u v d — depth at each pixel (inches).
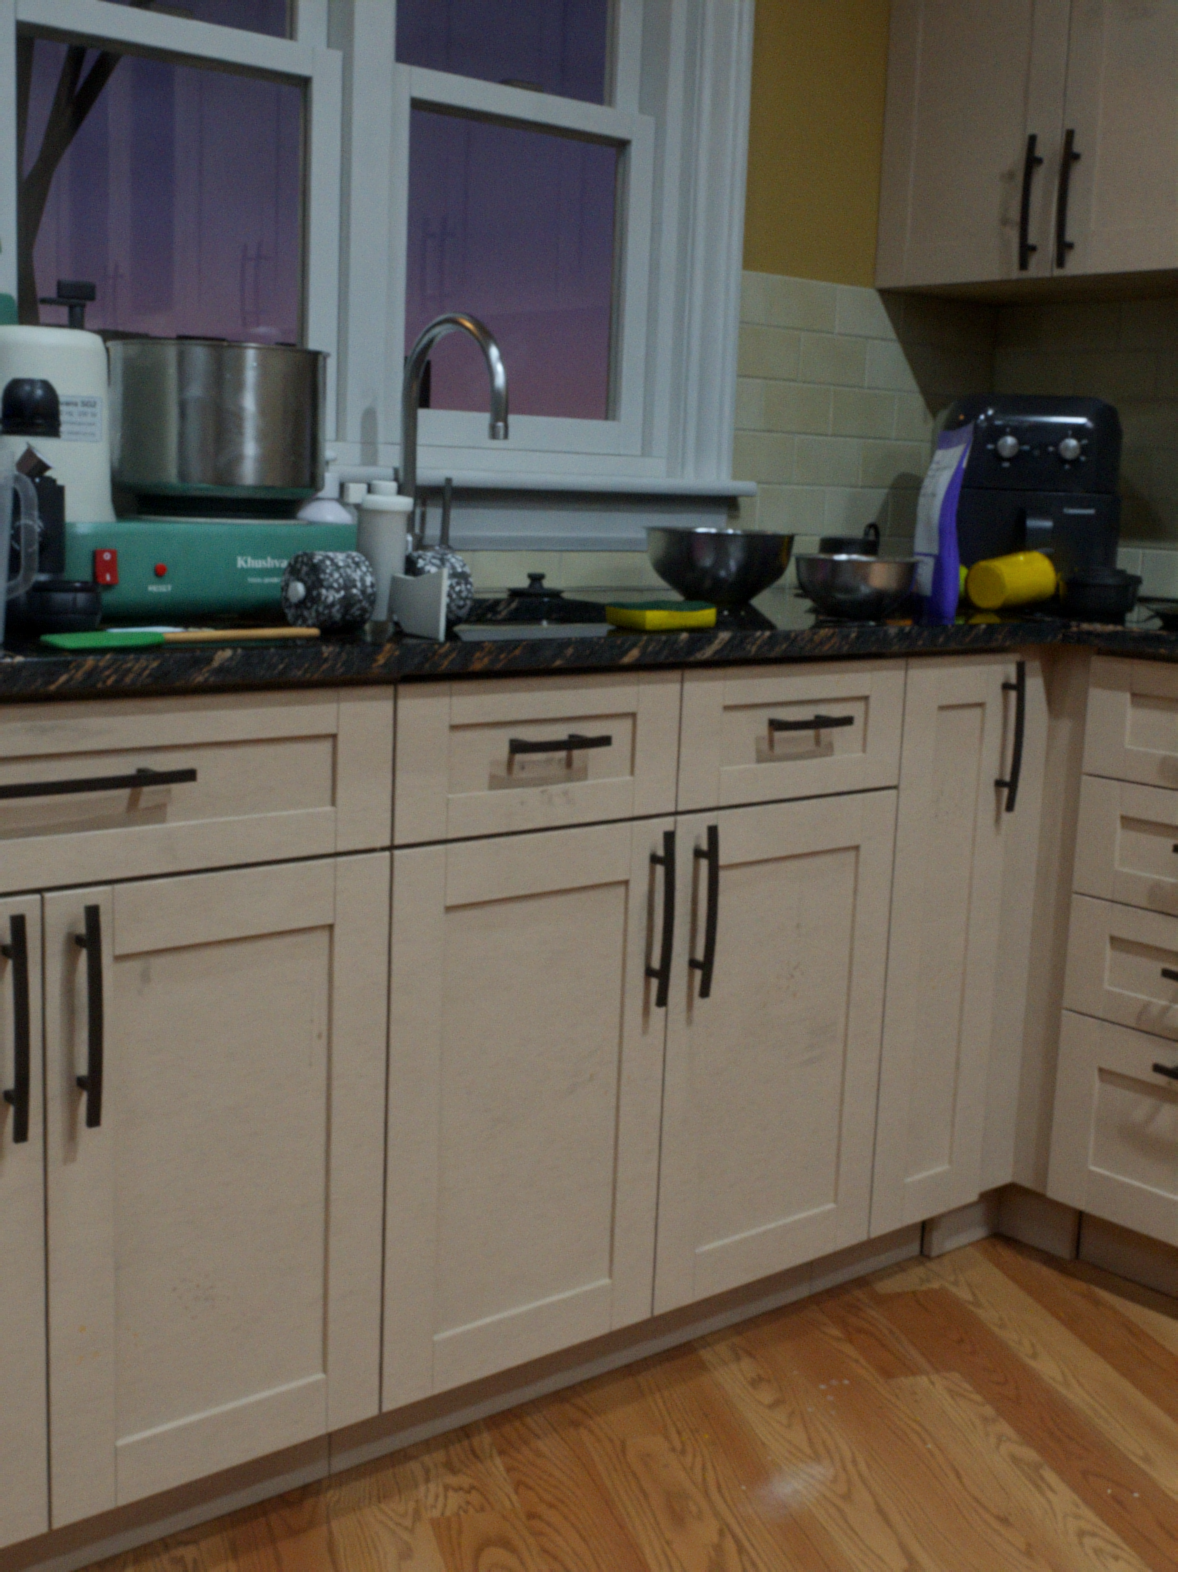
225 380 74.33
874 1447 81.87
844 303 116.57
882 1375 88.59
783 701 83.57
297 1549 72.42
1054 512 106.83
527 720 74.37
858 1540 74.54
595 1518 75.42
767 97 109.98
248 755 66.19
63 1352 64.47
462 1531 74.12
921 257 115.24
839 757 86.61
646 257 108.18
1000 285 113.30
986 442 106.59
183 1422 68.23
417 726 70.48
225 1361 69.37
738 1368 88.77
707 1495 77.47
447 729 71.43
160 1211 66.57
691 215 107.37
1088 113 105.29
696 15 105.66
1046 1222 103.48
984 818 94.61
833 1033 89.76
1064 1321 95.12
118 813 63.19
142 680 61.62
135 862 63.54
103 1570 70.49
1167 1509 77.63
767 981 86.08
